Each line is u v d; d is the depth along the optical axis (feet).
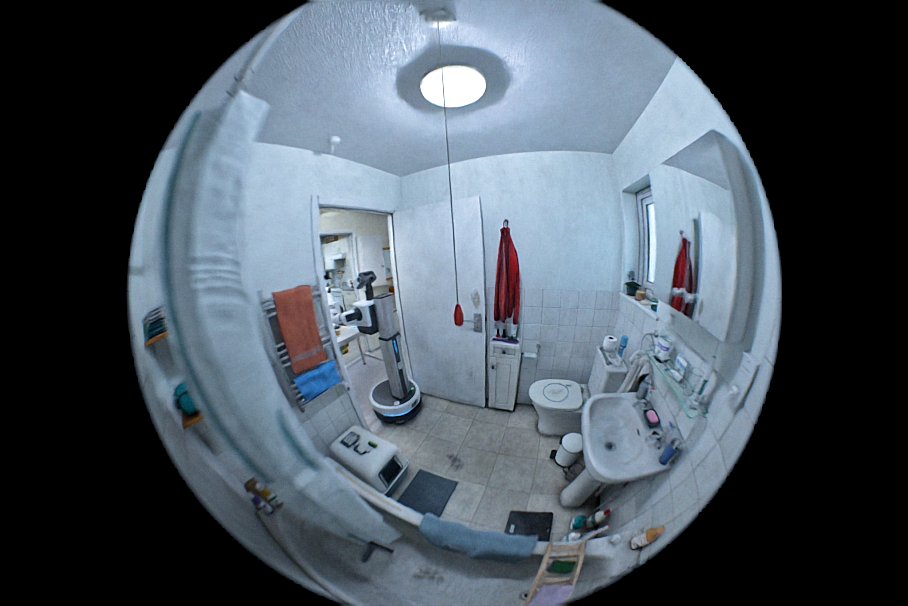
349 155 3.648
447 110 2.566
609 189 3.658
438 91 1.801
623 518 0.877
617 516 1.060
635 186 2.844
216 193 0.373
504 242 4.768
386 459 3.125
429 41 0.934
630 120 1.694
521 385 5.976
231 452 0.388
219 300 0.478
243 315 0.613
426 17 0.490
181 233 0.258
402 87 1.799
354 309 4.972
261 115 0.433
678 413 1.157
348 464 2.851
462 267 5.273
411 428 5.360
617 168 3.267
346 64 1.011
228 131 0.268
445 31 0.777
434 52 1.145
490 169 4.786
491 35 0.822
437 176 5.411
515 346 5.183
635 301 3.206
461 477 3.619
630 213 3.459
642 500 0.821
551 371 5.465
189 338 0.349
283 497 0.574
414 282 5.988
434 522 1.513
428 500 2.943
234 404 0.469
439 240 5.342
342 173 3.807
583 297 4.654
